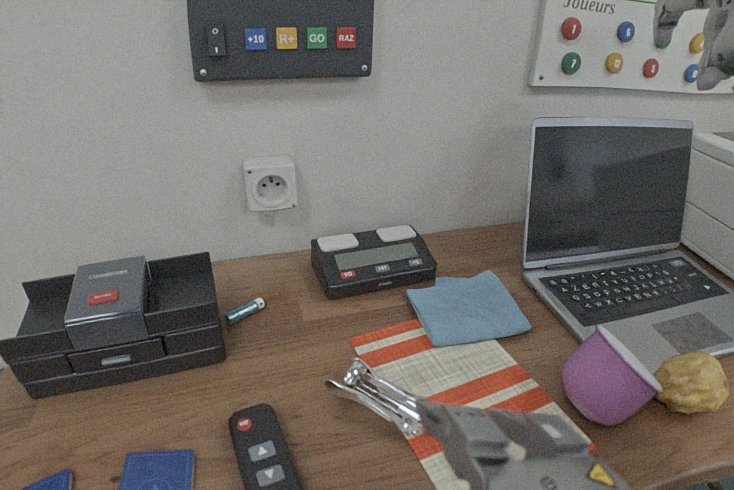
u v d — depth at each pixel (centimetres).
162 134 55.2
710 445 40.1
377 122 63.0
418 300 57.1
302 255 67.3
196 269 52.2
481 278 60.5
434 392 45.7
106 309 40.9
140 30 48.3
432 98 63.7
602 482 19.8
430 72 61.6
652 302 58.1
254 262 65.2
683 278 63.5
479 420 24.2
